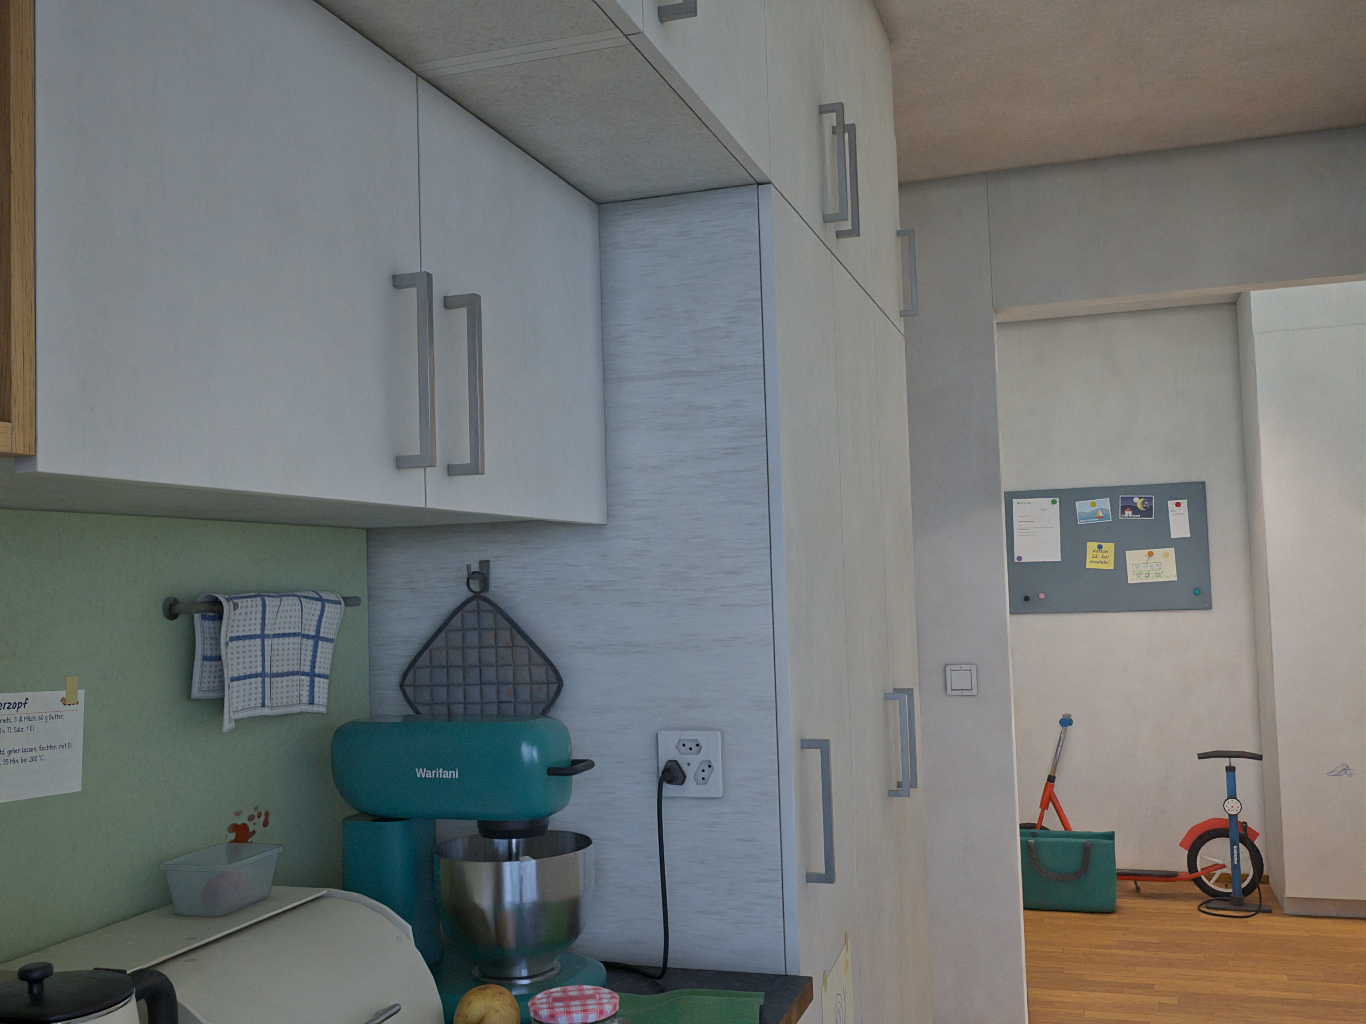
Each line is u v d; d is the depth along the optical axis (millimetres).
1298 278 3588
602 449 1771
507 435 1489
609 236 1796
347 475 1169
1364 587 5118
